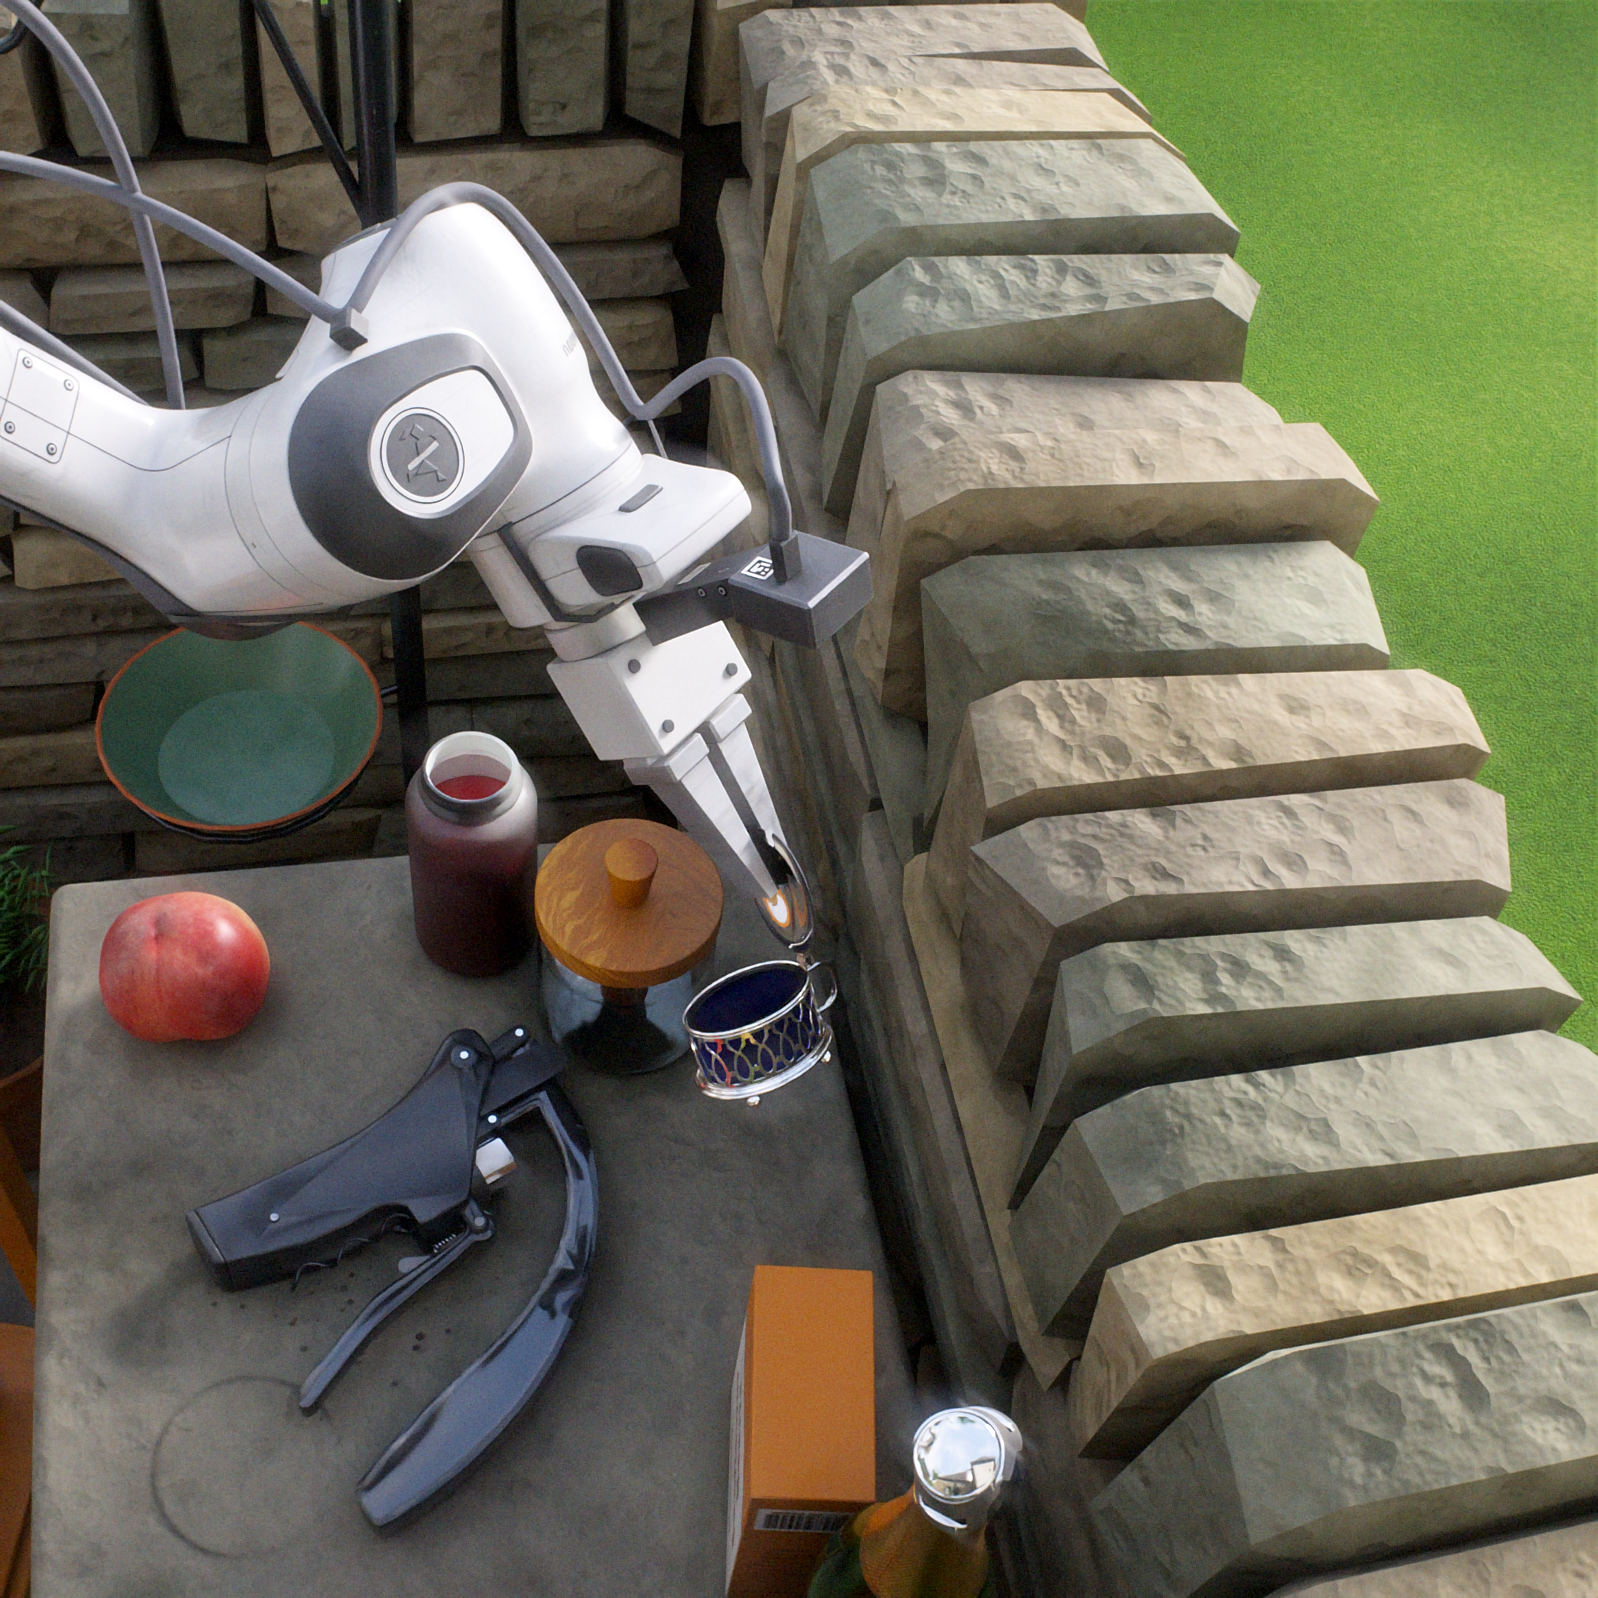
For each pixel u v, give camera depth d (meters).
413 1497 0.932
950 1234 1.032
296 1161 1.070
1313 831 0.912
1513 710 2.412
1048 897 0.887
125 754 1.422
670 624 0.848
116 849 2.003
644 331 1.606
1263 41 3.393
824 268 1.190
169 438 0.815
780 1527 0.859
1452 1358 0.729
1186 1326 0.762
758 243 1.372
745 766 0.922
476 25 1.384
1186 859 0.891
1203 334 1.147
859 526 1.158
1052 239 1.179
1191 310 1.138
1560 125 3.332
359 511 0.743
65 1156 1.056
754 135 1.388
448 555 0.779
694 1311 1.039
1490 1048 0.865
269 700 1.502
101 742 1.404
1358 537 1.083
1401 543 2.585
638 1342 1.025
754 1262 1.060
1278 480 1.035
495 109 1.443
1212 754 0.947
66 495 0.783
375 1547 0.942
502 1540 0.951
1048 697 0.949
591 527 0.819
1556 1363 0.734
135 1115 1.076
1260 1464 0.716
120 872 2.030
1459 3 3.577
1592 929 2.205
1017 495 1.009
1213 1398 0.730
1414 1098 0.841
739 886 0.943
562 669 0.883
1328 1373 0.719
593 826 1.092
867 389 1.140
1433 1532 0.717
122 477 0.801
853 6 1.404
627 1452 0.986
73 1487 0.943
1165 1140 0.815
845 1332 0.880
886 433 1.101
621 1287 1.043
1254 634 1.003
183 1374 0.987
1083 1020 0.853
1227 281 1.163
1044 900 0.887
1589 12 3.623
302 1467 0.963
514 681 1.918
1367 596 1.050
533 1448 0.983
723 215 1.451
